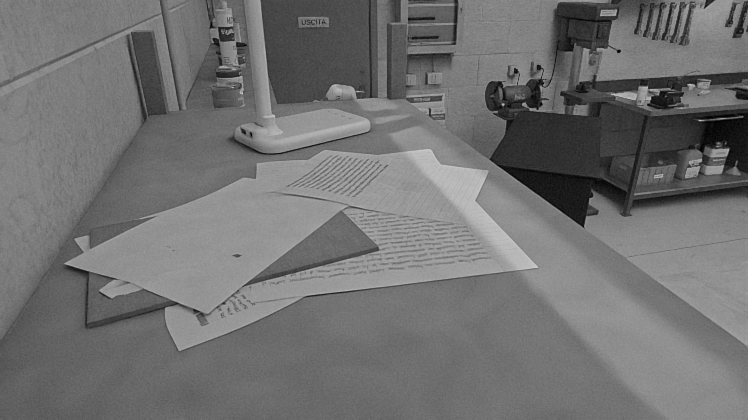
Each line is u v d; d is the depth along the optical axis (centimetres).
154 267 36.9
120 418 25.2
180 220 44.5
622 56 422.1
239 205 47.6
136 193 51.6
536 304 33.7
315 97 379.9
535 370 28.0
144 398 26.4
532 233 43.0
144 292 34.4
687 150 426.3
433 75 390.2
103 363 28.8
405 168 57.5
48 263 41.0
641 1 405.5
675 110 375.7
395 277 36.7
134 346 30.1
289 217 45.0
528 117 324.5
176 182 54.3
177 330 31.3
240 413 25.4
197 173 56.8
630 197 405.4
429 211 46.8
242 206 47.3
